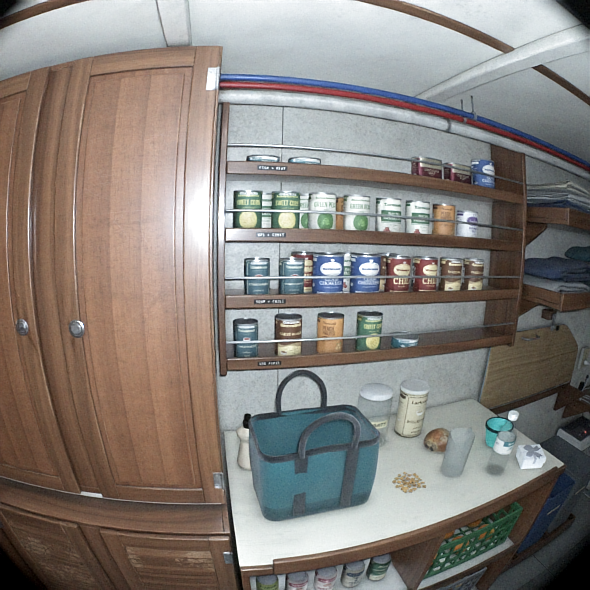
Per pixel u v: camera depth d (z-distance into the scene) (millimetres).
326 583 781
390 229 985
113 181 590
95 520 622
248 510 781
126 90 561
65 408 652
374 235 954
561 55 388
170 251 635
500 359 1326
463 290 1048
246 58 711
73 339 618
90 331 626
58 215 574
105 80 546
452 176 1010
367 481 784
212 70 585
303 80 712
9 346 589
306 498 746
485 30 450
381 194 1134
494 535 871
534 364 1391
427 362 1280
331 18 518
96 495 700
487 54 543
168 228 627
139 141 587
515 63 497
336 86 730
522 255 1080
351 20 519
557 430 1623
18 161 531
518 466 853
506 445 817
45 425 630
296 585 760
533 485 734
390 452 1040
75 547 590
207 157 617
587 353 1519
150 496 708
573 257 1216
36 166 559
